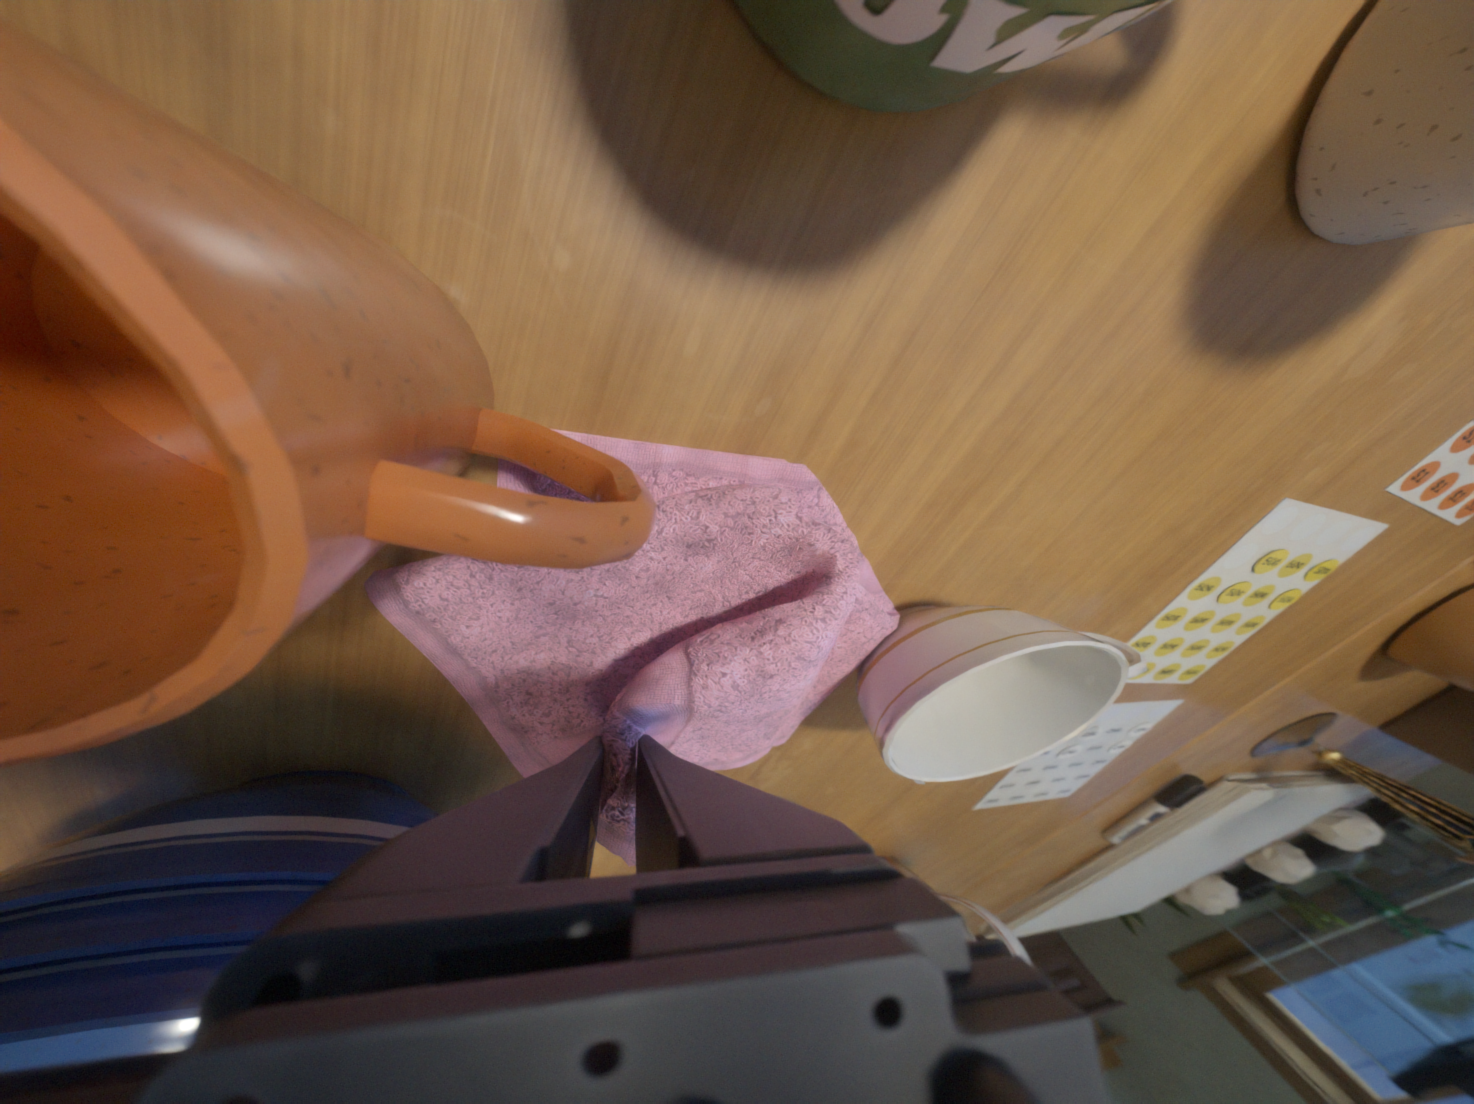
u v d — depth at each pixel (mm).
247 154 83
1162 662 278
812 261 113
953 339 132
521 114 88
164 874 111
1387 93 104
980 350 136
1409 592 297
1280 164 123
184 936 102
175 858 115
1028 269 125
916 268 119
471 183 92
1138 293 136
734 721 134
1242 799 441
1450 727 434
